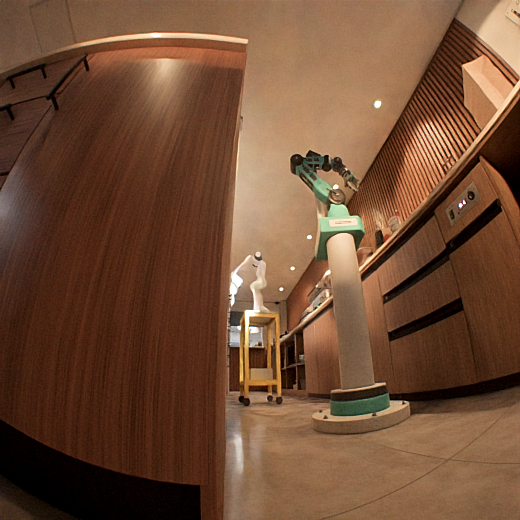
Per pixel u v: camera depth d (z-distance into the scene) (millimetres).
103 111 328
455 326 842
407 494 246
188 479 163
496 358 605
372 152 2454
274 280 5370
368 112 2040
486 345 664
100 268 223
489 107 671
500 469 179
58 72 363
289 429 912
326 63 1669
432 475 272
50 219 225
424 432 515
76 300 200
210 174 316
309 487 351
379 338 1427
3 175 227
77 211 241
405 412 737
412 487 261
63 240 221
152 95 369
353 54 1588
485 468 207
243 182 2809
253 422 1112
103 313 205
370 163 2592
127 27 1224
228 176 322
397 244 1364
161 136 328
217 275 258
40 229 214
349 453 513
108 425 162
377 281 1513
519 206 699
